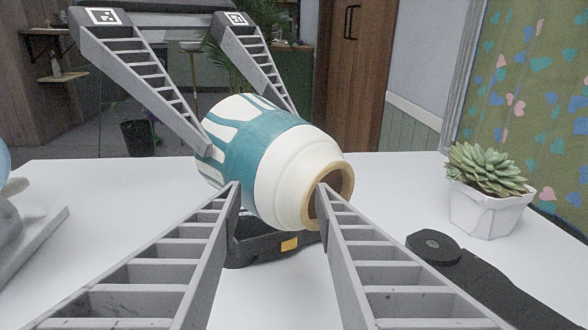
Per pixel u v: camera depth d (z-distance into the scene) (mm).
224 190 154
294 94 3150
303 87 3131
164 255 107
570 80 510
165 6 274
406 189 618
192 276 89
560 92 534
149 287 84
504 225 471
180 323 72
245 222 429
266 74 280
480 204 457
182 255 108
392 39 1261
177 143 3048
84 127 3411
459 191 485
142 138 2630
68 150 2803
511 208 458
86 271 396
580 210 501
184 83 5105
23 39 2697
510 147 615
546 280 404
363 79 1864
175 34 4812
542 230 504
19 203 535
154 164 692
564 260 440
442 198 589
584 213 495
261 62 300
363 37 1850
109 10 239
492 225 461
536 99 568
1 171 289
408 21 1140
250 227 419
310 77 3095
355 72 2013
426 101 1028
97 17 229
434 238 402
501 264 429
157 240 107
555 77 543
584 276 412
